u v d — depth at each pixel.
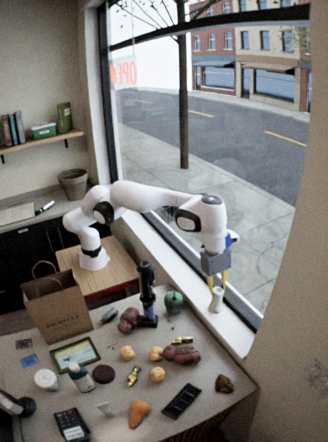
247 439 0.980
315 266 0.524
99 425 0.692
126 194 1.021
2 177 2.037
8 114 1.792
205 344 1.006
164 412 0.736
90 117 1.934
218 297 1.011
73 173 2.198
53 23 1.605
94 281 1.470
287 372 0.663
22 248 1.954
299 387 0.610
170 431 0.677
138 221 1.696
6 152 1.778
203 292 1.163
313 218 0.504
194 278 1.243
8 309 2.188
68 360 0.931
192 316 1.138
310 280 0.545
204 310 1.074
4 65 1.601
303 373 0.584
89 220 1.399
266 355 0.754
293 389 0.638
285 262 0.611
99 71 1.757
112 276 1.505
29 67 1.720
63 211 1.996
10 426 0.620
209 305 1.065
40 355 0.946
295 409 0.628
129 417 0.707
